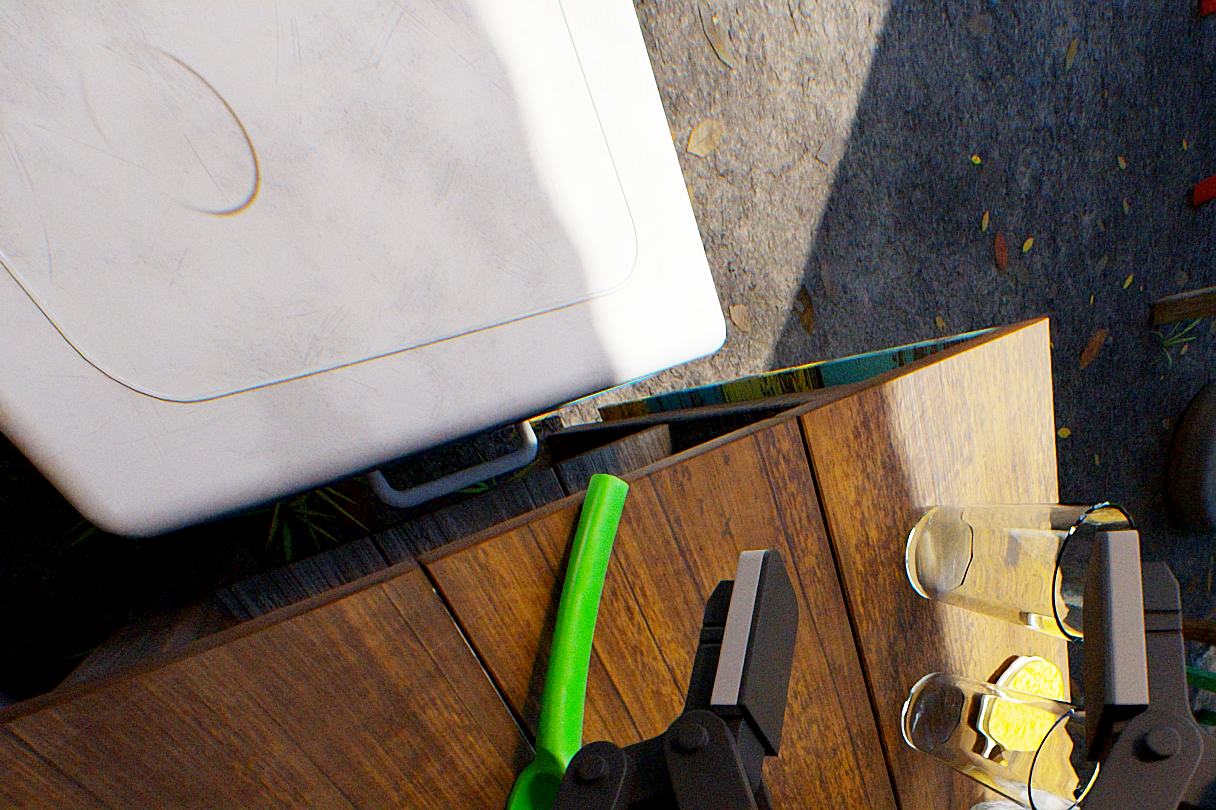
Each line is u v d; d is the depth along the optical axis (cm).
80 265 32.6
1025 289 145.2
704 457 32.1
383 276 38.1
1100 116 140.5
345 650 26.8
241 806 26.7
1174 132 153.0
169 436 35.8
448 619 28.5
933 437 39.1
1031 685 50.5
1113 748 10.4
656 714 35.5
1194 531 204.9
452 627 28.7
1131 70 140.9
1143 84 143.7
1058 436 166.7
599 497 28.7
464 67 37.2
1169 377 182.2
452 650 28.9
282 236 35.6
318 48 34.3
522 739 32.1
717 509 33.4
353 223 36.8
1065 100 134.6
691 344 48.4
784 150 109.1
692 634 35.0
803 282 118.1
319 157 35.4
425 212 38.2
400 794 29.8
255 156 34.2
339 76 34.9
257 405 37.1
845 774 44.9
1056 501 46.9
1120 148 146.2
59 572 81.8
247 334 36.0
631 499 30.9
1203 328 182.8
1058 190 141.0
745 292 113.3
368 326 38.5
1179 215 162.9
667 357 48.0
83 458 34.6
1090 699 12.5
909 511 40.0
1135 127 146.5
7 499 77.9
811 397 52.9
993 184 132.1
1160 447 190.8
